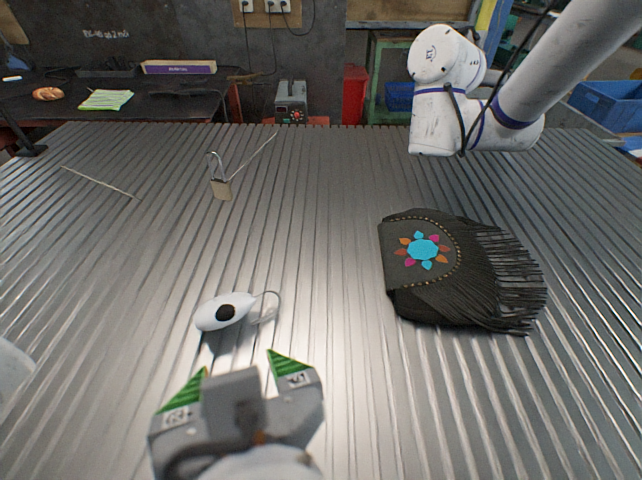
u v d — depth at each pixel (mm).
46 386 458
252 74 1557
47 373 464
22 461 393
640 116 1990
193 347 496
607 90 2217
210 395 178
